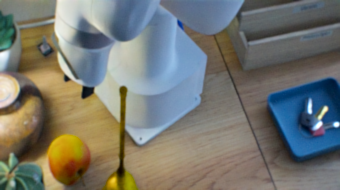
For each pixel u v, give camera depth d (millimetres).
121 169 816
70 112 966
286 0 1088
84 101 981
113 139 945
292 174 937
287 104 1009
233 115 991
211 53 1062
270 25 1053
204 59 953
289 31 1080
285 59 1059
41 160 913
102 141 941
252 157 948
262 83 1034
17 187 759
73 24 722
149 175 915
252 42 1007
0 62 939
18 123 883
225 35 1089
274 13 1036
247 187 918
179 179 915
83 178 902
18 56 966
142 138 944
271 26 1056
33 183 768
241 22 1025
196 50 958
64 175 855
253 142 964
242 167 937
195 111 989
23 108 896
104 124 959
